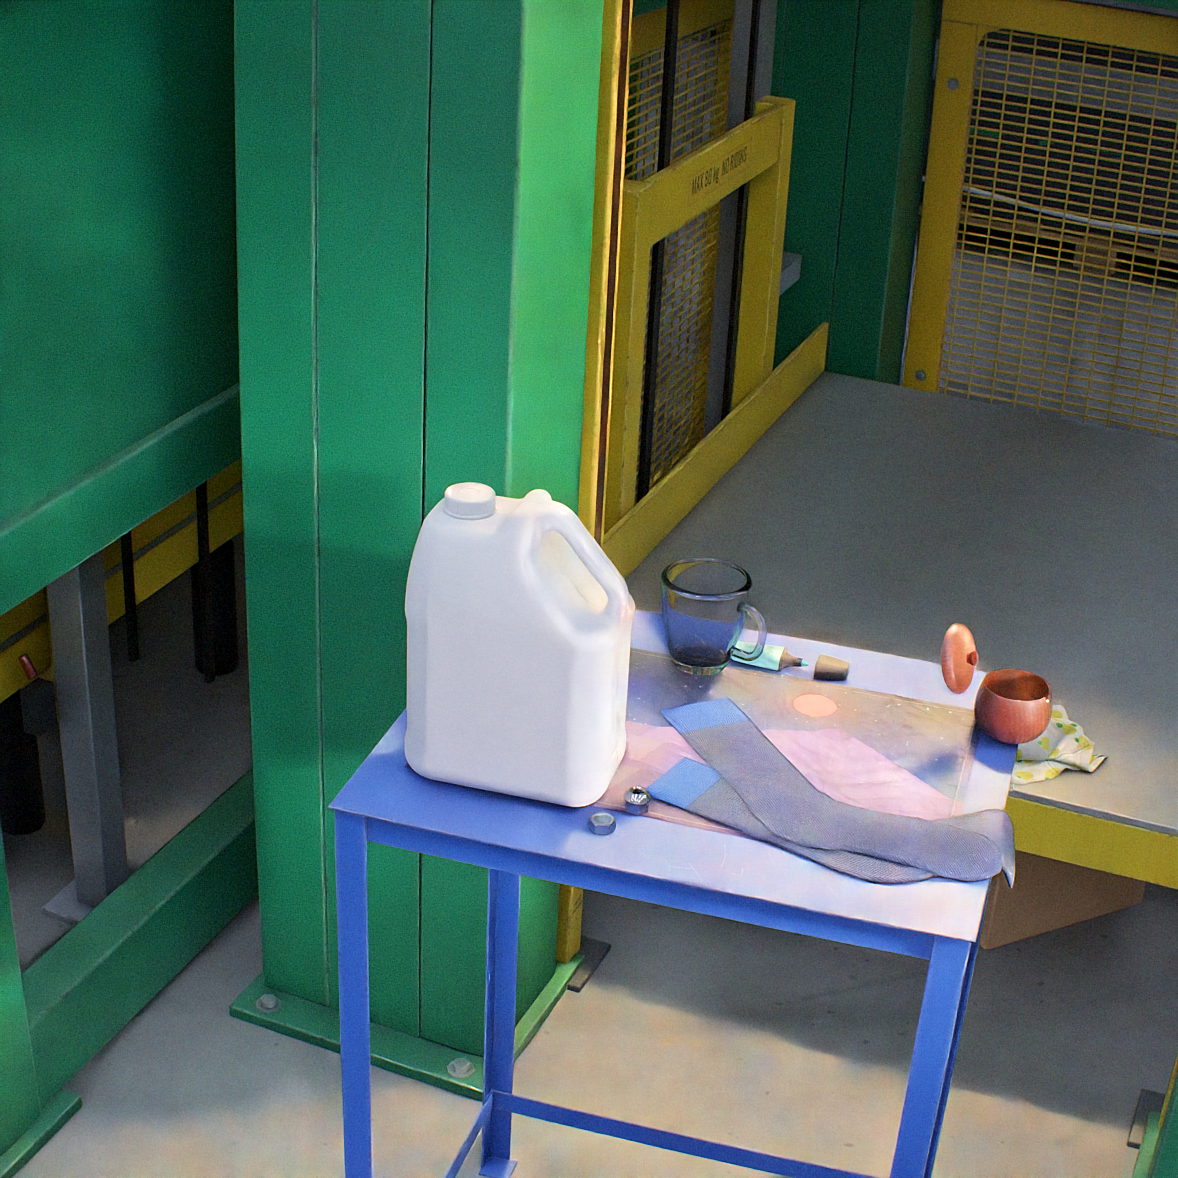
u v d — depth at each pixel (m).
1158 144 5.836
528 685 1.653
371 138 2.115
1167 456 3.525
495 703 1.670
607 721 1.675
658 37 3.263
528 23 1.995
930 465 3.426
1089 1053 2.688
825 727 1.859
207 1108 2.520
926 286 3.964
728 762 1.787
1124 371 5.289
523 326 2.163
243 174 2.198
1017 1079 2.636
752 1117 2.555
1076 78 5.866
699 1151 2.351
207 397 2.520
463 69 2.036
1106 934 2.948
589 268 2.309
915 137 3.772
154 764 3.280
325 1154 2.455
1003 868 1.669
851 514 3.221
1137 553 3.135
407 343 2.203
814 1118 2.556
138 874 2.718
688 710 1.870
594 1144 2.497
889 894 1.617
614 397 2.842
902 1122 1.667
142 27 2.192
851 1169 2.468
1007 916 2.891
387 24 2.050
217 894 2.805
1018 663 2.778
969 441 3.538
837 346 3.901
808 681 1.939
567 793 1.690
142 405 2.382
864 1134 2.529
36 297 2.131
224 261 2.483
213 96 2.367
